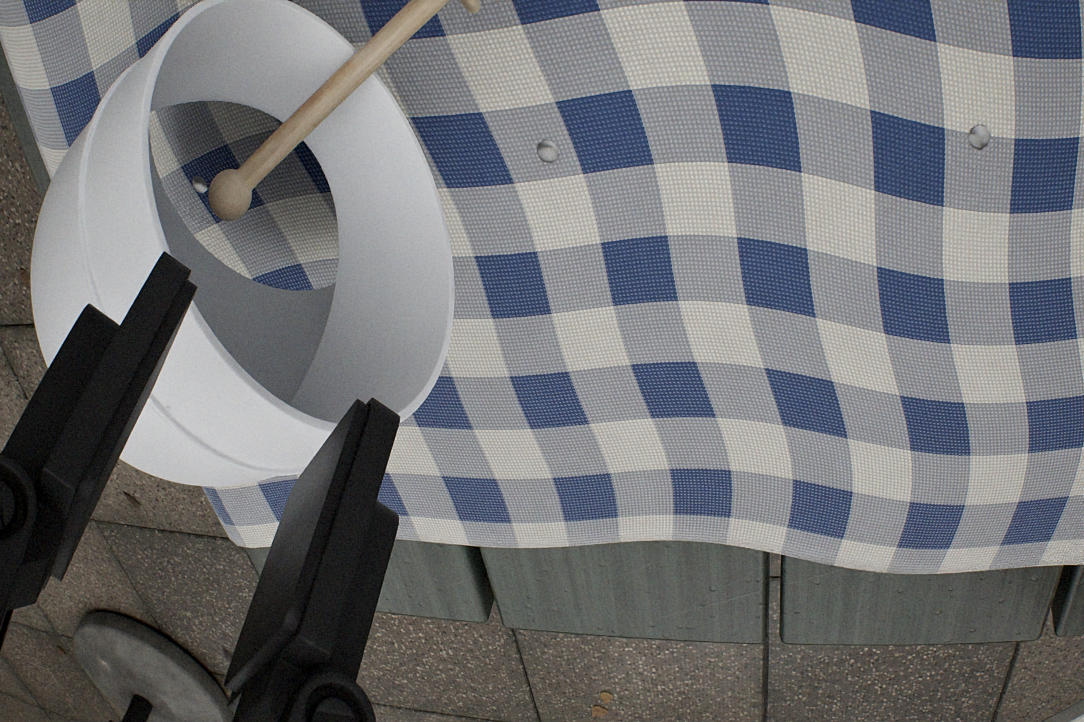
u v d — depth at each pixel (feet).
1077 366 0.973
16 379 5.784
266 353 1.056
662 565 1.349
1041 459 1.063
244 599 6.515
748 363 1.099
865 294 1.003
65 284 0.640
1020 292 0.944
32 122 1.154
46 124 1.131
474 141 1.019
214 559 6.311
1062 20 0.761
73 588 7.291
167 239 1.091
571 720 6.343
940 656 5.067
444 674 6.388
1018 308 0.955
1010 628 1.258
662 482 1.245
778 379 1.101
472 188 1.055
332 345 0.905
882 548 1.218
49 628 7.981
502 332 1.166
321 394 0.885
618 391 1.174
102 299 0.612
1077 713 1.523
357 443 0.455
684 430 1.184
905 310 1.000
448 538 1.427
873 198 0.934
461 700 6.545
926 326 1.004
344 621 0.428
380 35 0.782
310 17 0.762
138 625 7.159
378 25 0.964
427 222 0.846
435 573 1.494
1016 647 4.904
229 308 1.106
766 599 1.355
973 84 0.831
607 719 6.227
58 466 0.351
